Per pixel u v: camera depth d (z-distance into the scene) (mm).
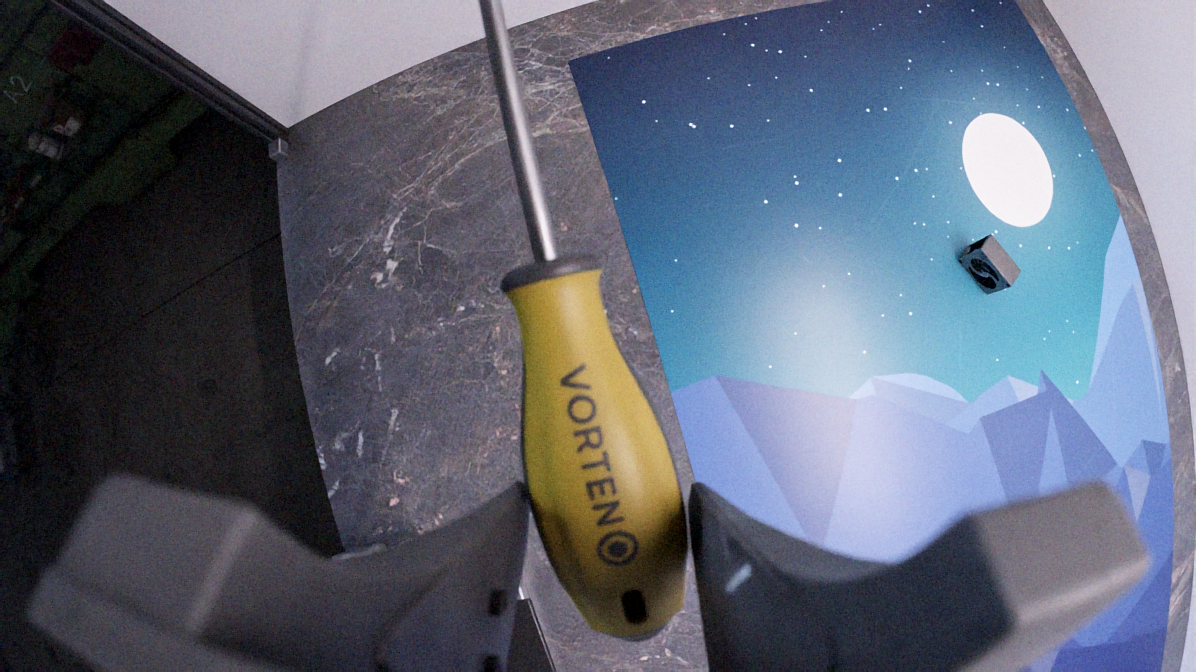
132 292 1614
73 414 1619
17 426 1720
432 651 64
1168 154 323
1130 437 362
